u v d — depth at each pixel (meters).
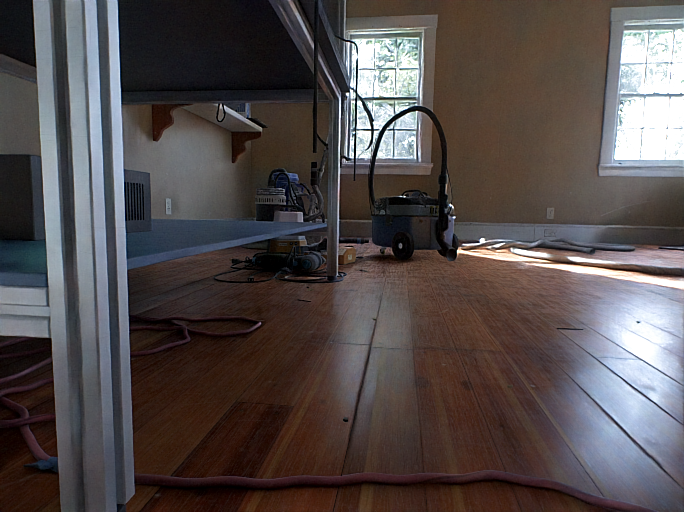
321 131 4.633
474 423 0.591
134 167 2.697
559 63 4.262
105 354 0.354
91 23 0.326
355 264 2.293
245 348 0.888
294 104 4.640
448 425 0.584
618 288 1.701
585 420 0.606
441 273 2.021
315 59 0.676
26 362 0.787
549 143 4.349
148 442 0.528
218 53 1.314
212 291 1.483
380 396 0.672
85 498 0.372
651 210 4.291
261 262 2.020
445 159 2.463
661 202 4.272
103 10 0.342
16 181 0.632
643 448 0.536
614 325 1.130
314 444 0.531
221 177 3.999
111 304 0.368
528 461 0.503
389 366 0.802
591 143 4.299
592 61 4.222
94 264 0.339
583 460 0.508
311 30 1.115
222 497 0.431
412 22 4.377
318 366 0.795
